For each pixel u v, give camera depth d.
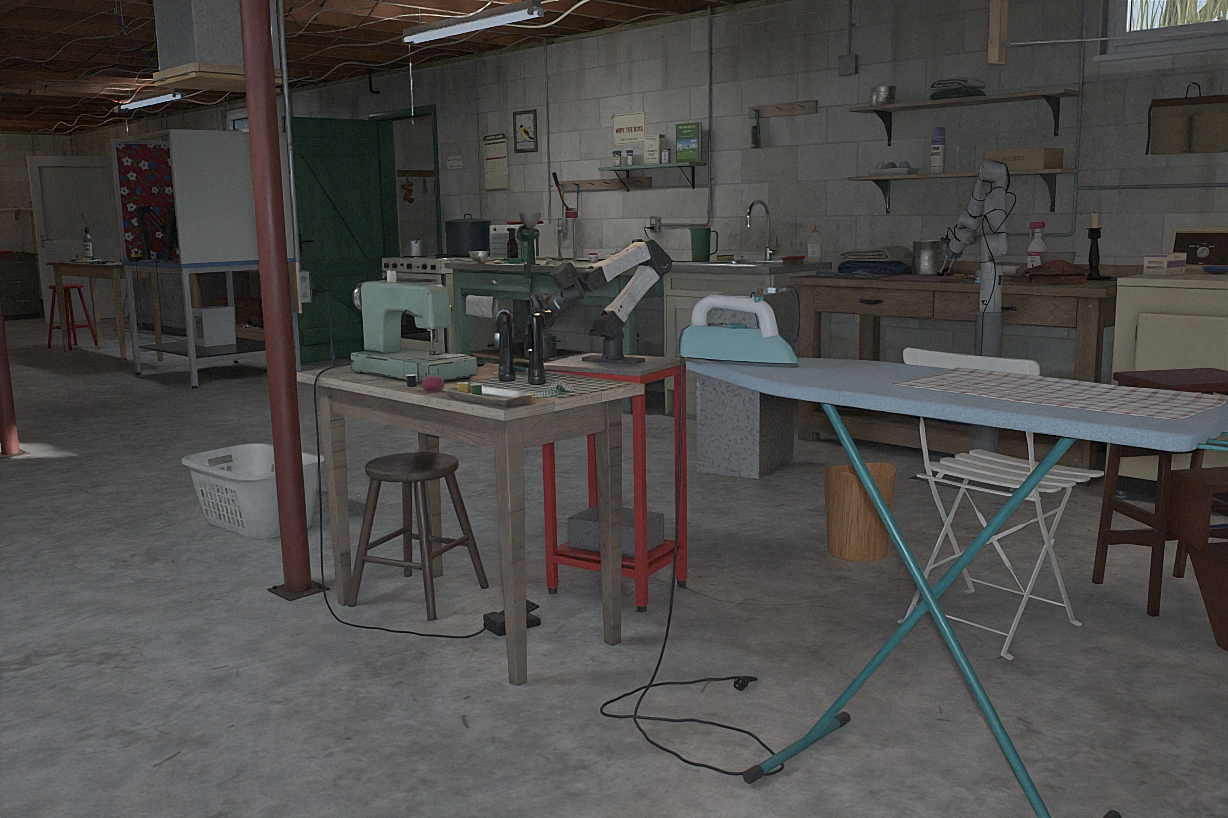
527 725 2.582
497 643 3.078
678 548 3.477
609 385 2.905
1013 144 5.302
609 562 2.996
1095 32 4.949
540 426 2.754
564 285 3.203
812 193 6.177
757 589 3.468
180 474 5.196
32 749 2.503
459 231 7.855
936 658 2.909
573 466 5.192
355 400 3.172
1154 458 4.274
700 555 3.821
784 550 3.856
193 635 3.180
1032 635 3.047
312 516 4.269
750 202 6.498
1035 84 5.181
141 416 6.757
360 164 9.129
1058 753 2.390
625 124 7.129
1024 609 3.244
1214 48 4.605
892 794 2.241
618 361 3.312
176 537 4.166
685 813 2.189
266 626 3.240
